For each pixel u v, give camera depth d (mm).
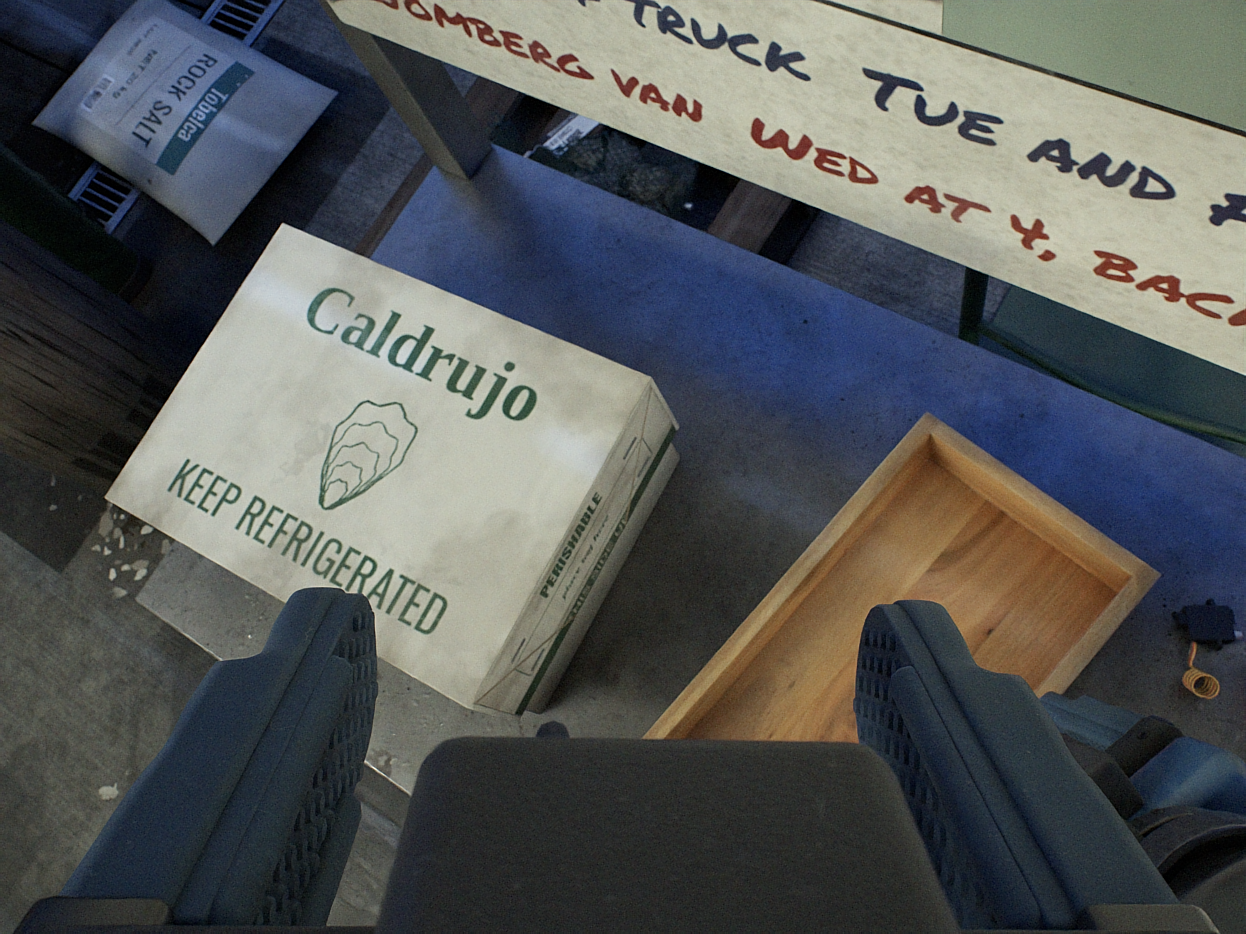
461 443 592
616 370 584
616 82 521
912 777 143
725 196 1751
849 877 59
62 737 1710
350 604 154
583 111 570
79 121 1997
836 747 71
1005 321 1570
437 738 672
